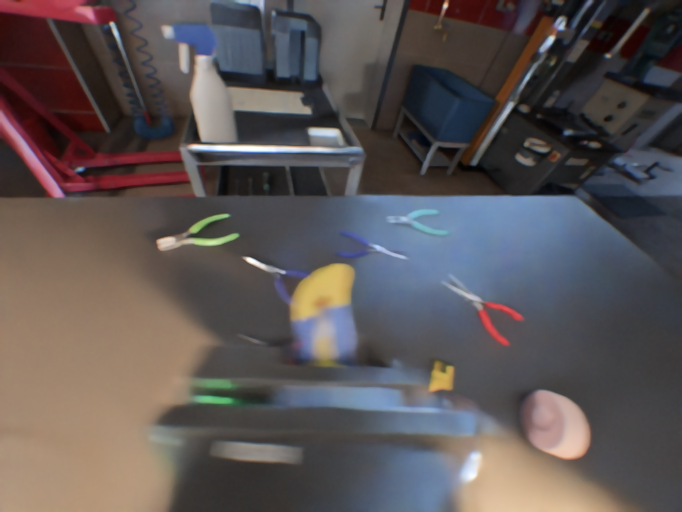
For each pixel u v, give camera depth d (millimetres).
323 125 875
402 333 393
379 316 406
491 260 536
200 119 596
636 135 2781
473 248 551
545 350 414
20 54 1616
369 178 2255
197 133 712
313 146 608
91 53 1910
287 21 897
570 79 2999
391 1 2258
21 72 1683
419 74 2303
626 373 410
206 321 357
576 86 3091
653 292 554
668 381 412
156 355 319
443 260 512
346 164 741
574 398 369
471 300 451
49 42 1606
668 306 532
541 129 2029
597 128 2048
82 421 266
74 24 1740
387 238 528
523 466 304
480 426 74
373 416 76
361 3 2241
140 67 2060
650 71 3146
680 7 2501
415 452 70
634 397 384
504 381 369
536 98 2262
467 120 2058
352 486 63
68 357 302
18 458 240
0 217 412
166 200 497
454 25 2317
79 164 1627
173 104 2318
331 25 2317
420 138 2749
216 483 62
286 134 791
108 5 1755
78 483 237
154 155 1764
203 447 70
